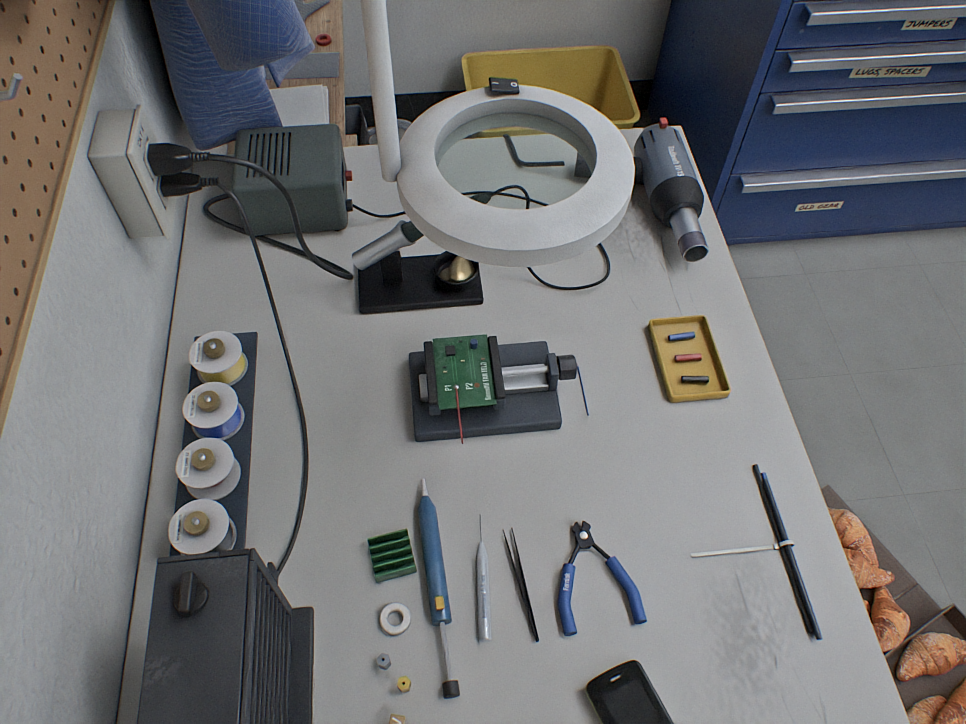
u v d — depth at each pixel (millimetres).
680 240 971
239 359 871
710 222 1038
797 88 1647
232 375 870
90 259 722
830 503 1635
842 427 1741
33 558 576
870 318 1915
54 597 602
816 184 1843
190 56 897
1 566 533
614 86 2095
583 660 722
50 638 590
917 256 2031
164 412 862
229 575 581
